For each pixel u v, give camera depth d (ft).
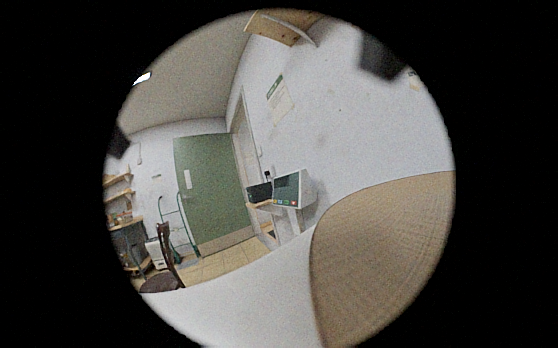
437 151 0.347
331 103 1.117
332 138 1.264
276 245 4.889
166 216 4.454
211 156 5.401
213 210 5.233
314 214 1.853
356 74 0.728
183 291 0.180
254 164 7.651
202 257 4.537
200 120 5.790
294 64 1.291
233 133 6.319
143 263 2.403
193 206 4.690
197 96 4.032
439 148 0.319
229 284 0.230
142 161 3.735
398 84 0.440
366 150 0.965
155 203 4.153
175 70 1.968
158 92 2.366
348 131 1.070
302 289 0.188
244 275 0.264
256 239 5.930
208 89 3.932
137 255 2.298
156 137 4.226
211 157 5.398
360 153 1.029
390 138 0.727
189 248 4.911
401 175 0.716
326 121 1.258
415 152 0.554
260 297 0.184
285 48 1.256
